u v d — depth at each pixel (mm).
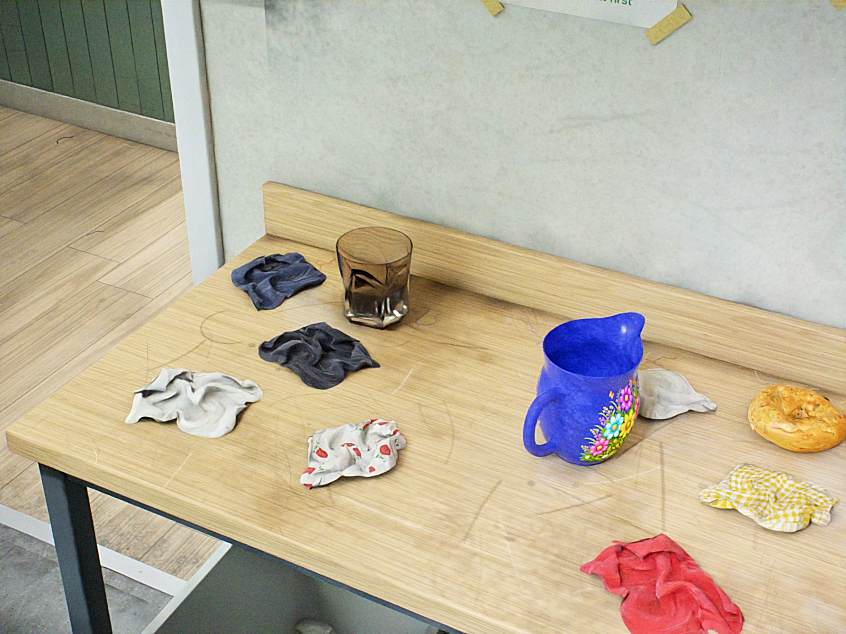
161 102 3637
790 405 1203
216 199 1563
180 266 3124
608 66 1216
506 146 1319
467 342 1329
